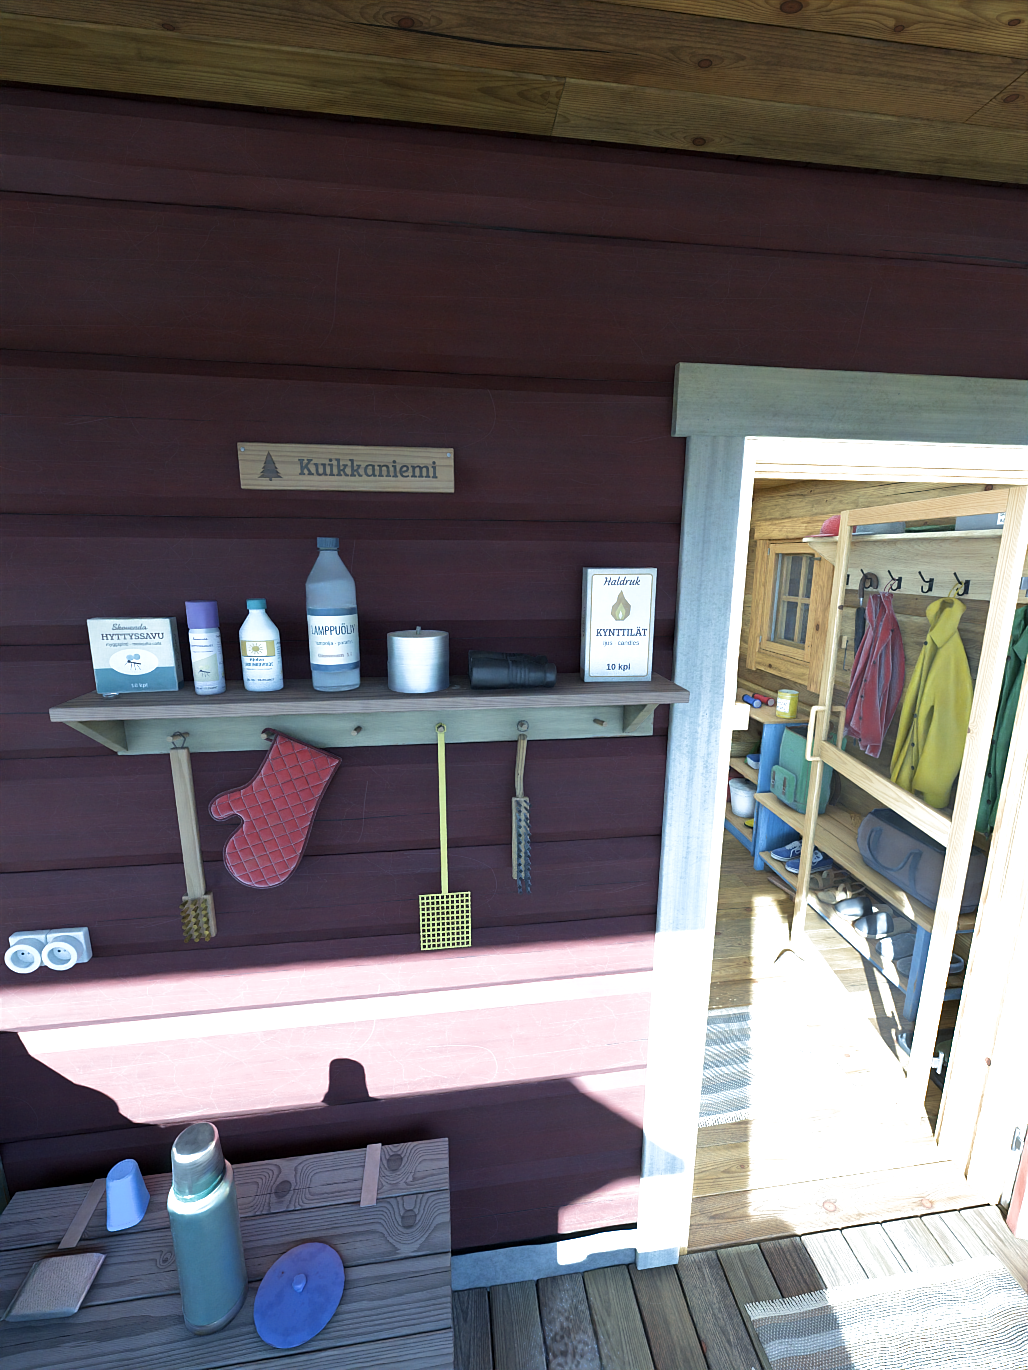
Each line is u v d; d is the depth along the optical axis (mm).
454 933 1287
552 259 1015
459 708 971
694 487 1112
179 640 1083
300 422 1015
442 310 1009
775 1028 2307
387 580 1092
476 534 1102
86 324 944
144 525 1028
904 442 1150
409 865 1227
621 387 1086
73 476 985
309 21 764
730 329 1080
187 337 966
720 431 1092
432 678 999
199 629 948
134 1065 1231
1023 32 774
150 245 933
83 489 991
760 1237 1604
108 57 821
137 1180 1122
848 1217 1653
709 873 1298
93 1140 1268
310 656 1000
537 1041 1355
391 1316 983
